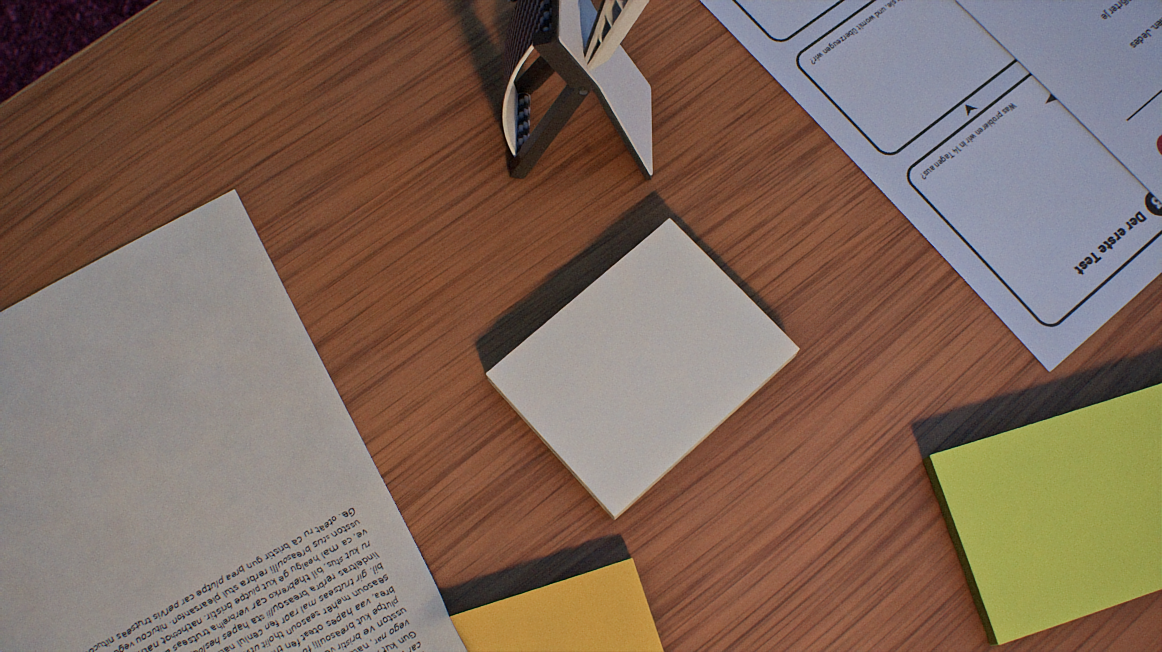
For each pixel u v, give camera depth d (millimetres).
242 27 509
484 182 483
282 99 497
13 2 1379
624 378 445
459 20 509
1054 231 473
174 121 494
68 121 495
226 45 506
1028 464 433
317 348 461
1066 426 437
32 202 482
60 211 481
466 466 445
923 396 452
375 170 485
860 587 429
